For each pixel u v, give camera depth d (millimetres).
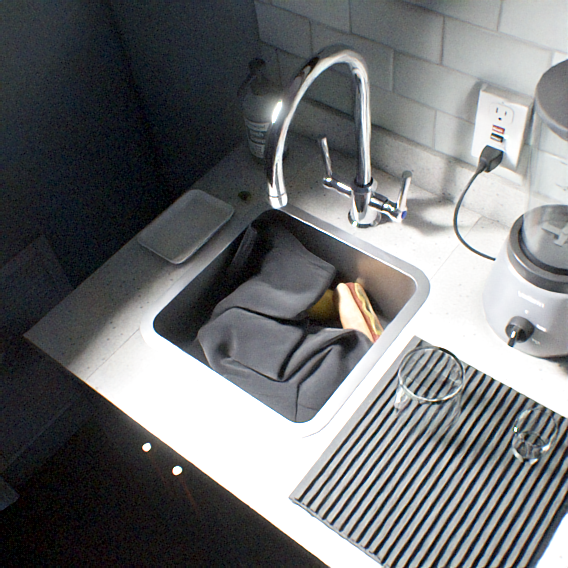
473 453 890
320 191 1204
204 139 1555
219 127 1485
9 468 1826
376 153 1198
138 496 1853
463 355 986
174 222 1184
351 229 1146
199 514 1076
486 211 1126
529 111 945
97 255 1732
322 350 1084
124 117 1600
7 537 1817
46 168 1488
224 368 1091
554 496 853
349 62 887
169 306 1092
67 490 1880
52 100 1423
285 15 1128
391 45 1034
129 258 1150
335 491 876
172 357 1025
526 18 872
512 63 927
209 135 1531
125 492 1863
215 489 1088
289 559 1137
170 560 1746
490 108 966
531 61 907
